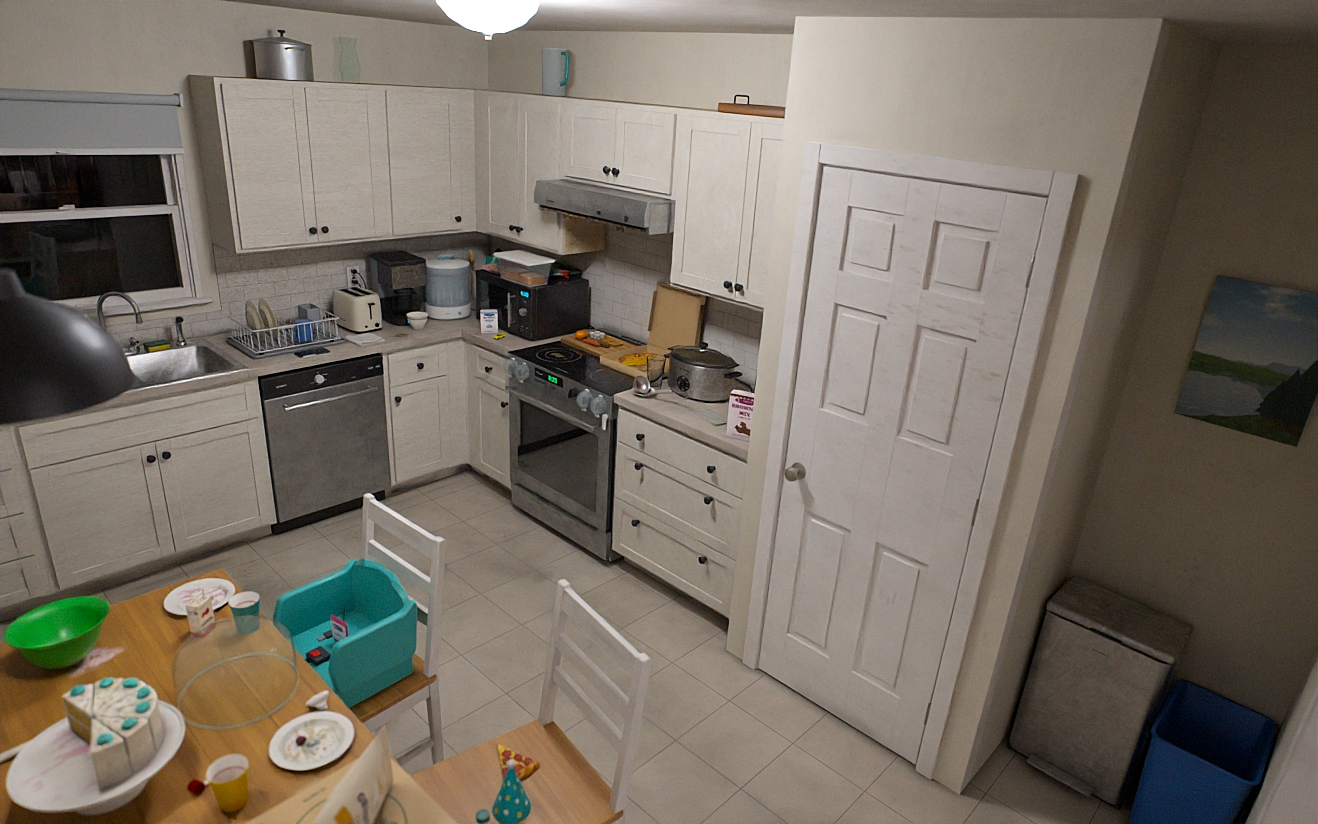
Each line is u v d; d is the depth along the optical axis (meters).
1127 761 2.718
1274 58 2.281
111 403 3.245
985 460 2.459
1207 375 2.557
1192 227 2.510
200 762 1.792
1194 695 2.792
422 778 2.157
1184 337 2.595
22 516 3.147
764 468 3.074
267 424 3.755
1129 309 2.491
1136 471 2.788
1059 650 2.793
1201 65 2.260
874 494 2.763
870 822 2.673
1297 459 2.462
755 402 3.030
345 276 4.442
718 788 2.764
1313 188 2.289
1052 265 2.180
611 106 3.674
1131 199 2.150
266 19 3.781
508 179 4.289
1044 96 2.109
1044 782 2.881
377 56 4.209
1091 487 2.859
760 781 2.804
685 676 3.283
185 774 1.759
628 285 4.296
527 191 4.204
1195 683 2.814
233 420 3.635
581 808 2.104
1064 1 1.739
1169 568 2.787
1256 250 2.412
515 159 4.198
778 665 3.264
